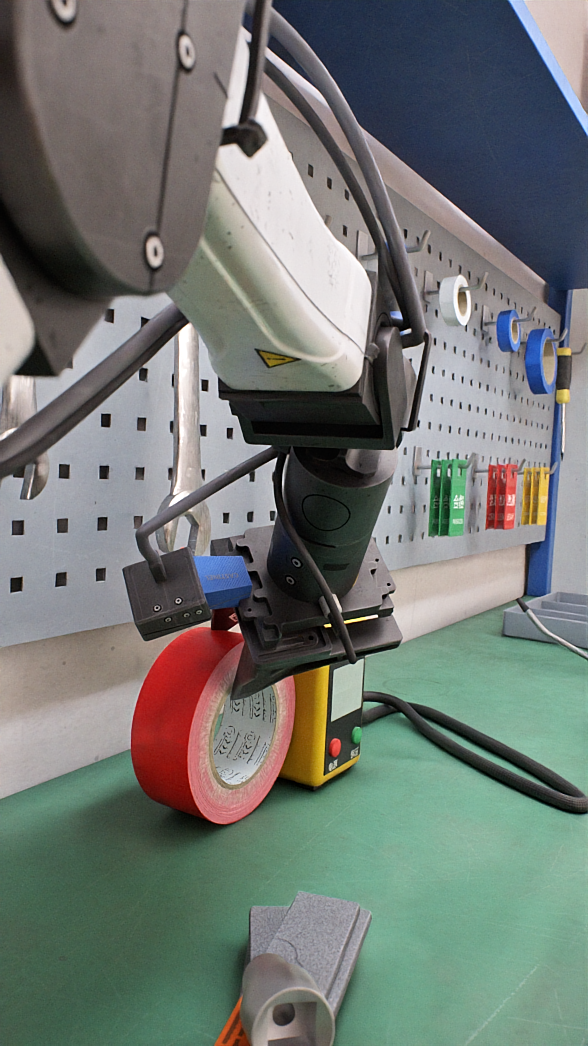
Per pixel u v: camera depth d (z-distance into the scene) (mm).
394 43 720
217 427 702
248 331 299
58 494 556
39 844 511
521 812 597
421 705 821
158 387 634
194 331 597
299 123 772
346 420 380
